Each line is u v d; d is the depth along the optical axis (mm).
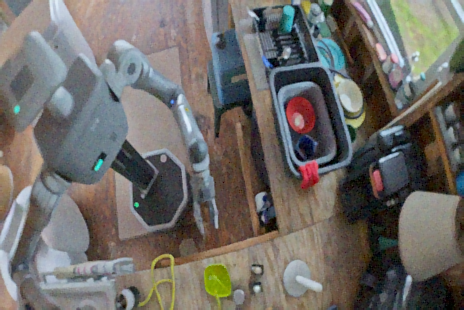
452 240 379
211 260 922
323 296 879
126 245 1754
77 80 568
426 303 536
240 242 1621
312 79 1031
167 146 1976
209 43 2188
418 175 699
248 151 1978
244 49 1191
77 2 2528
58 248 1285
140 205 1585
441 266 423
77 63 585
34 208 518
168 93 906
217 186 1899
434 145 582
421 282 560
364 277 792
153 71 788
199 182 782
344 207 938
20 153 1941
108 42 2298
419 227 495
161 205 1589
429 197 510
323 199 991
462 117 566
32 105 366
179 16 2375
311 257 925
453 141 501
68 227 1410
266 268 915
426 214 484
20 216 1205
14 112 343
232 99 1604
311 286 700
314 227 959
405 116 787
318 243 940
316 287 657
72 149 554
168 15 2382
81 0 2533
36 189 511
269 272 911
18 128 361
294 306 871
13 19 2577
